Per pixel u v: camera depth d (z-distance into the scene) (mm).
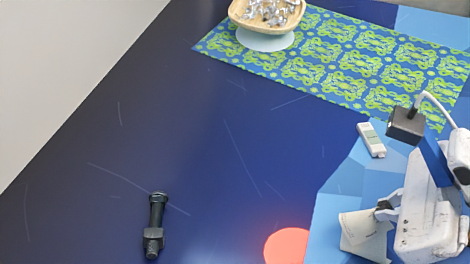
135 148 1071
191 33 1365
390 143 1105
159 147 1075
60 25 1020
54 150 1060
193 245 913
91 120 1124
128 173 1023
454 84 1247
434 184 802
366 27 1407
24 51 939
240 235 931
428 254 736
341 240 908
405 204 804
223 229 938
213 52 1307
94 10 1120
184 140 1091
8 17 880
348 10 1467
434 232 734
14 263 879
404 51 1335
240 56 1299
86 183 1003
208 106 1168
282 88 1220
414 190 814
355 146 1095
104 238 918
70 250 899
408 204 801
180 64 1272
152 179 1015
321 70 1270
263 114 1156
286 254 907
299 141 1100
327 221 958
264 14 1303
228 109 1163
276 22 1266
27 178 1007
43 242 909
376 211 846
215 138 1098
